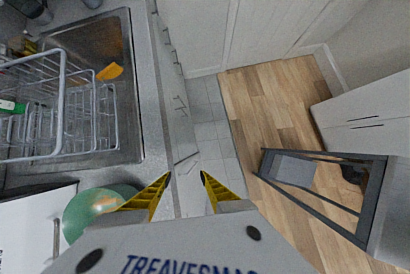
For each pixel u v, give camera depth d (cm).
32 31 39.0
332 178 91.7
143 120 26.2
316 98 103.3
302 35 89.2
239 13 69.1
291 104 105.9
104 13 34.1
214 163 108.3
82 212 19.8
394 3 63.1
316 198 91.2
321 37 93.6
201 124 116.8
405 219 25.6
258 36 86.2
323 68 103.8
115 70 47.3
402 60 64.4
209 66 112.7
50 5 39.8
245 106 112.5
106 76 47.6
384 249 25.3
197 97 122.4
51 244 20.5
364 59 78.6
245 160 104.4
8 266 16.8
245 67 119.2
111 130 27.7
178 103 62.2
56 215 21.8
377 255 25.3
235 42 89.0
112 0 34.9
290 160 76.7
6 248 17.0
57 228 19.8
